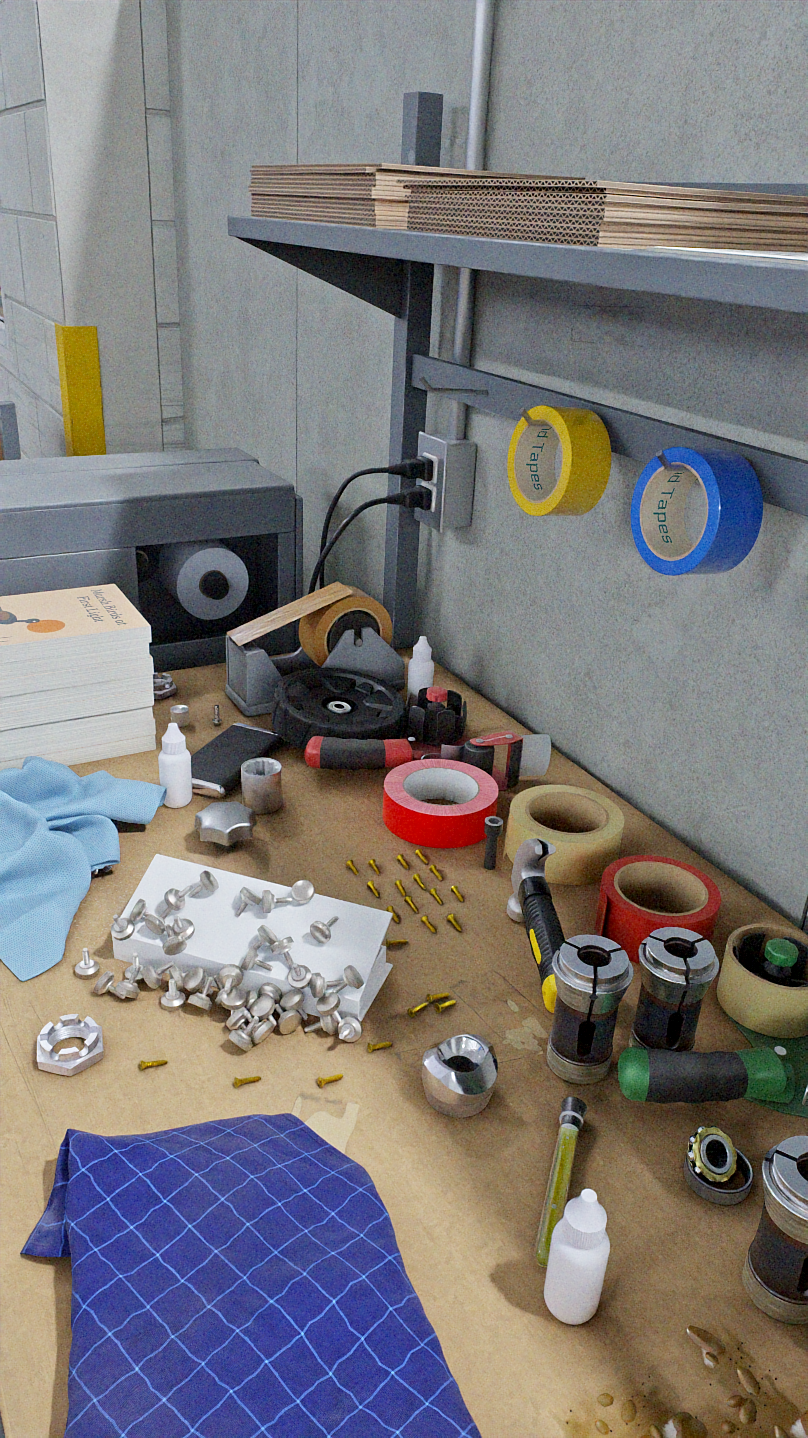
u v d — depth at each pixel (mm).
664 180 986
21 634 1109
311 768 1193
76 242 2150
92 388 2277
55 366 2334
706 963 754
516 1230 664
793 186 824
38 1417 548
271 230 1110
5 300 2747
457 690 1407
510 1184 695
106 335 2250
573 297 1129
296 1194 657
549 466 1099
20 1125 719
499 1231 662
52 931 889
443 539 1460
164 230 2220
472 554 1399
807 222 769
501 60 1168
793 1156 601
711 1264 649
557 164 1115
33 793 1050
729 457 870
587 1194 581
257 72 1735
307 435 1806
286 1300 580
